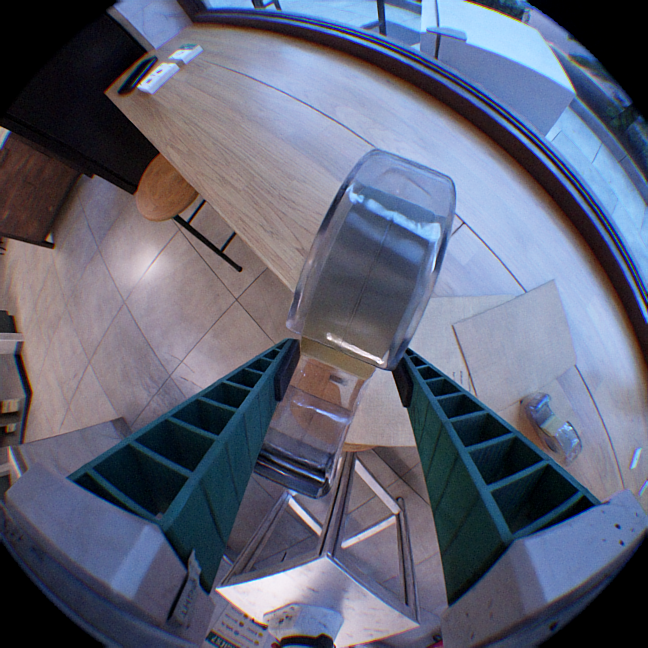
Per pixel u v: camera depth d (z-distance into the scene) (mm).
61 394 1607
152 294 1430
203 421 56
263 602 489
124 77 579
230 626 773
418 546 1155
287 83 451
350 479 883
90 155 902
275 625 431
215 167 466
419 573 1141
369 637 437
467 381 380
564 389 355
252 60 471
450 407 60
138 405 1437
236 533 1320
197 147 477
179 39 542
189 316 1382
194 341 1374
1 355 1492
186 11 455
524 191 373
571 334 352
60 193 1417
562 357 353
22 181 970
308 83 443
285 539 1272
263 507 1295
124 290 1474
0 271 2089
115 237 1511
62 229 1671
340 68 433
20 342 1730
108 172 1087
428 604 1109
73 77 441
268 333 1308
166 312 1409
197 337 1371
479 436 52
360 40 373
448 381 68
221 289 1355
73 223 1635
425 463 54
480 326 377
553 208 362
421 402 64
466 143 392
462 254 393
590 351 346
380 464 1209
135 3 251
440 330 393
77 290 1575
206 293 1369
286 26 422
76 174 1445
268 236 443
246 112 462
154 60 531
